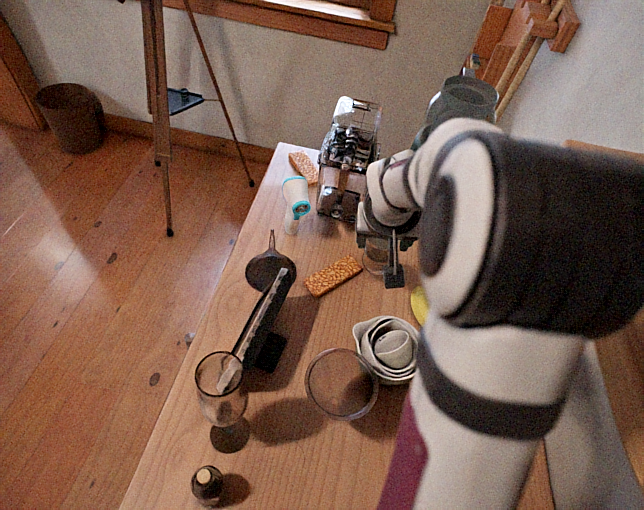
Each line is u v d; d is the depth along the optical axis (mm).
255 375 689
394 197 348
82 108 2132
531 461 166
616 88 697
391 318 679
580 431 598
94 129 2274
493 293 133
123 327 1705
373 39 1807
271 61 1983
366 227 538
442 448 167
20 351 1596
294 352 722
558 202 128
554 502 624
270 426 642
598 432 563
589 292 131
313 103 2104
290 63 1973
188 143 2424
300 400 672
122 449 1426
